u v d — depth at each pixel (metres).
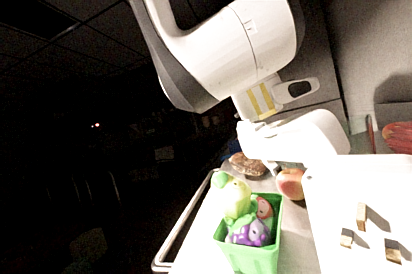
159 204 2.497
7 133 4.209
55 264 1.458
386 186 0.103
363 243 0.119
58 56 2.377
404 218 0.101
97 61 2.771
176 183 3.292
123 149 3.463
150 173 3.079
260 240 0.175
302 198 0.285
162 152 2.560
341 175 0.119
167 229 1.794
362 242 0.119
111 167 3.086
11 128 4.299
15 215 3.972
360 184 0.113
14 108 3.897
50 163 4.518
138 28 2.215
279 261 0.191
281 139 0.274
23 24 1.720
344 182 0.119
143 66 3.372
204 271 0.203
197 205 2.162
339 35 0.722
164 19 0.161
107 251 1.463
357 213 0.105
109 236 1.951
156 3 0.153
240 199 0.198
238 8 0.160
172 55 0.168
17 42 1.927
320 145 0.215
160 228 1.847
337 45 0.751
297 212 0.267
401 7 0.445
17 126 4.419
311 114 0.228
